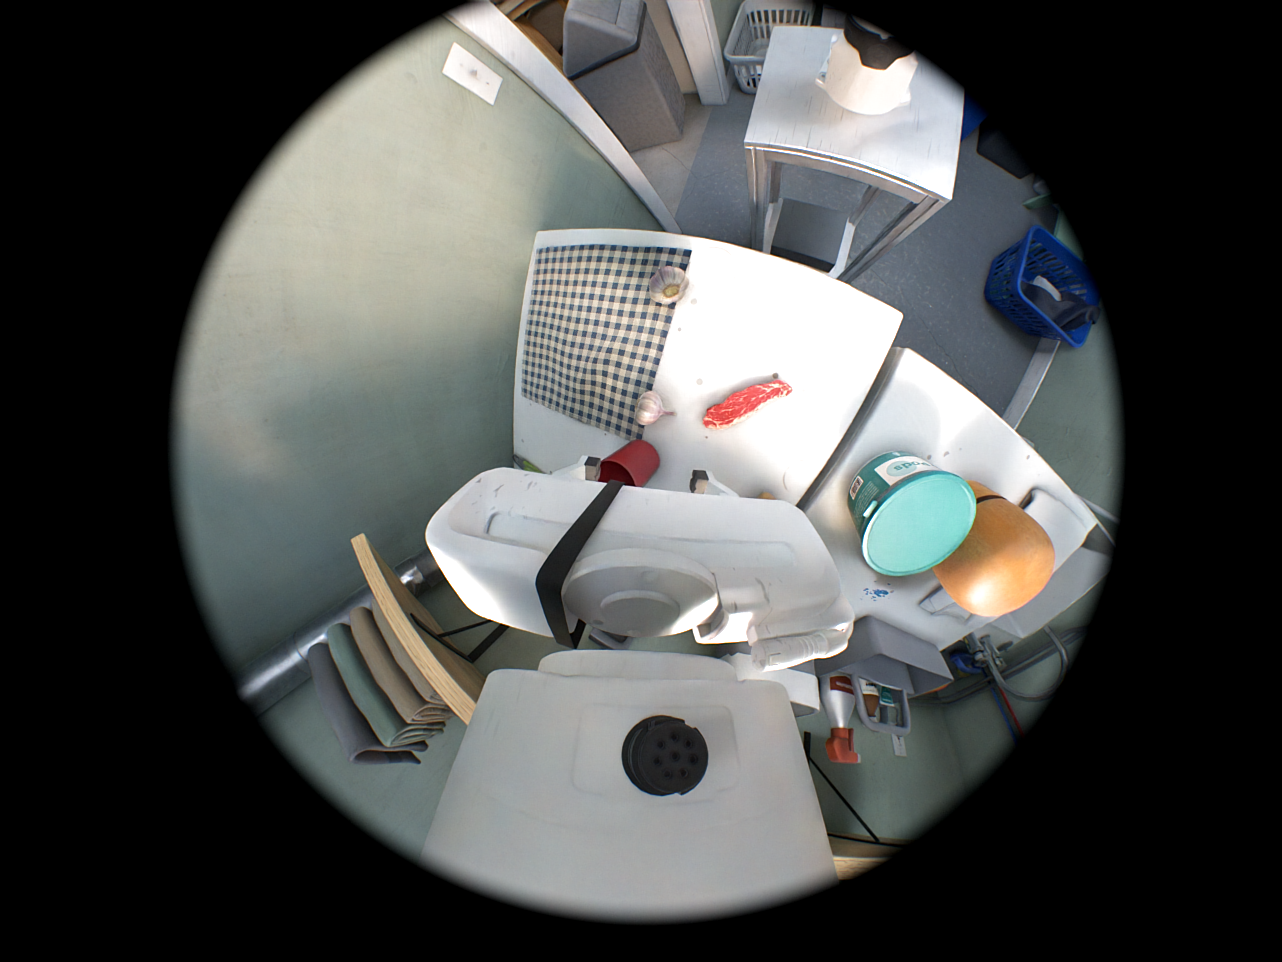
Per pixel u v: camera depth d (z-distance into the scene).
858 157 0.164
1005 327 0.398
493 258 0.399
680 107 0.593
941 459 0.205
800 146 0.197
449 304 0.372
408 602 0.250
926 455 0.216
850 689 0.273
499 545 0.066
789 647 0.060
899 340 0.741
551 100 0.211
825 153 0.186
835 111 0.132
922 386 0.197
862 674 0.280
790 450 0.318
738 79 0.406
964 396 0.166
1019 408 0.420
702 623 0.087
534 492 0.109
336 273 0.156
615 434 0.443
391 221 0.185
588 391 0.435
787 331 0.265
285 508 0.170
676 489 0.430
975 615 0.190
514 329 0.564
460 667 0.228
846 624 0.069
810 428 0.295
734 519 0.111
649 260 0.302
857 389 0.247
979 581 0.111
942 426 0.194
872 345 0.219
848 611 0.072
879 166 0.155
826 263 0.643
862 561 0.306
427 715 0.147
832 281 0.214
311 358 0.173
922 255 0.529
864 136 0.137
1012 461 0.137
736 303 0.280
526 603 0.067
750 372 0.307
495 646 0.409
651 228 0.811
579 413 0.463
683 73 0.441
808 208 0.568
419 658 0.152
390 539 0.419
